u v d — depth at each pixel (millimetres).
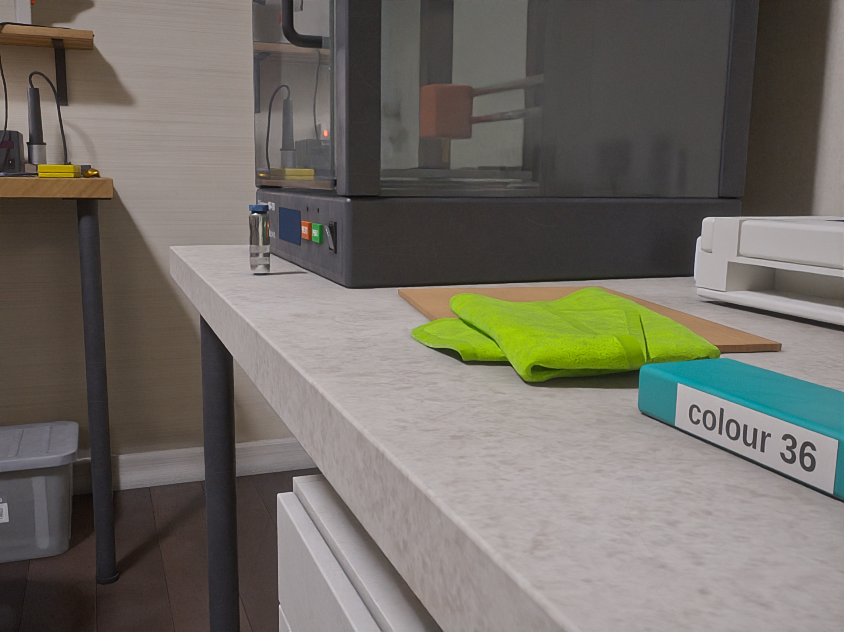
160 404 2318
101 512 1748
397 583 557
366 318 533
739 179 790
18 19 1948
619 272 759
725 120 775
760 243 561
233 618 1097
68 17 2080
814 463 243
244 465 2420
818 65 830
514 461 267
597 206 739
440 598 235
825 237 511
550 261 731
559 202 725
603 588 185
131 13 2130
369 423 306
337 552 615
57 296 2177
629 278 768
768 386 287
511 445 283
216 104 2241
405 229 677
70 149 2131
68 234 2162
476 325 436
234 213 2306
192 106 2220
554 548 205
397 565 269
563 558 199
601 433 298
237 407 2398
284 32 674
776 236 548
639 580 189
